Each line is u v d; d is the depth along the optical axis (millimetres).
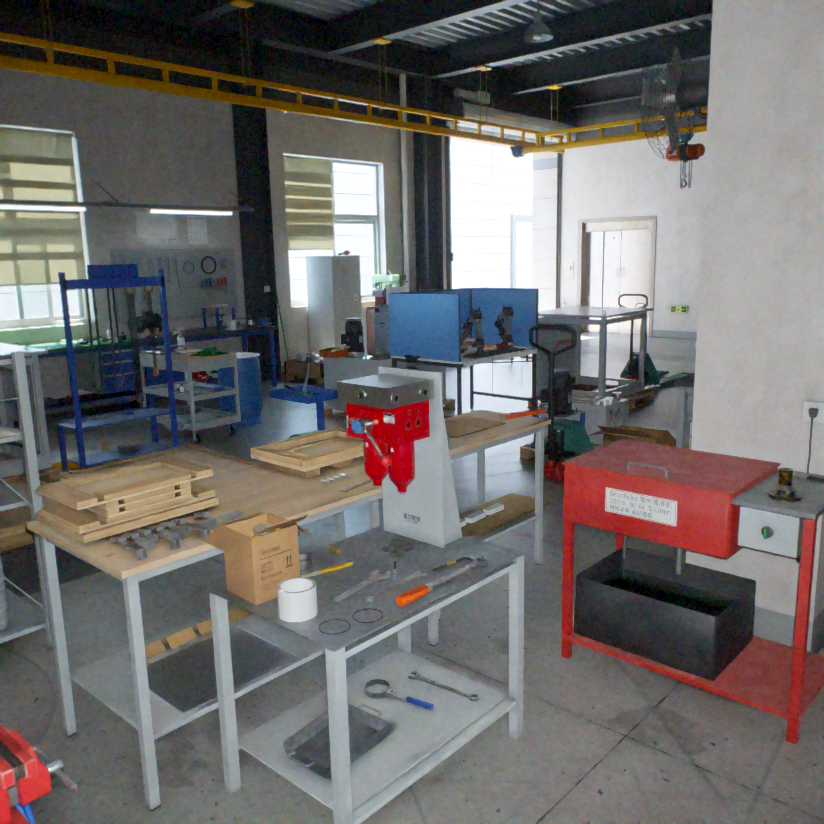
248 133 10733
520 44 11984
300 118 11552
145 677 2437
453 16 9837
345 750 2152
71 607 4024
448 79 13641
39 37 8736
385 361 8113
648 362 10020
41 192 8993
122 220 9700
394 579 2521
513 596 2738
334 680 2095
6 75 8530
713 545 2857
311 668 3368
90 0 8919
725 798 2511
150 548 2478
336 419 8576
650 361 9999
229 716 2542
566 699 3089
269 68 11047
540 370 9093
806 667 3077
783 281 3125
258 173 10930
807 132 2981
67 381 9421
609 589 3237
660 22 10494
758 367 3246
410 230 13593
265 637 3134
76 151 9217
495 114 14246
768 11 3004
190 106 10207
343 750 2146
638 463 3059
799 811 2445
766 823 2397
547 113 16272
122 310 9810
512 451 7001
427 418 2677
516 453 6927
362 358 8252
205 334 9899
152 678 2844
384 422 2602
